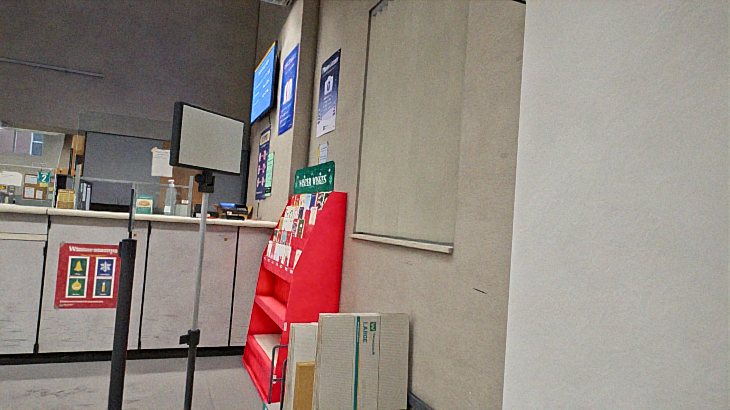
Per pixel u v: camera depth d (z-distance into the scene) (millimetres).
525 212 1431
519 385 1395
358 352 2020
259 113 5060
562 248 1288
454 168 2027
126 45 6417
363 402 2007
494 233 1680
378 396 2036
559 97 1343
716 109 953
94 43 6270
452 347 1858
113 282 3508
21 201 13354
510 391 1428
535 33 1454
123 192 6390
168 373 3351
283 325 2889
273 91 4565
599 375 1150
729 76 935
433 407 1946
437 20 2203
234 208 3909
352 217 2949
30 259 3311
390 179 2537
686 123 1006
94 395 2879
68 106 6149
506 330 1582
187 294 3706
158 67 6568
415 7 2427
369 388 2024
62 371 3243
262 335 3784
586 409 1177
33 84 6004
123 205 6815
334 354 1978
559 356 1268
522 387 1384
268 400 2746
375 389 2034
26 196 13388
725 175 928
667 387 998
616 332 1118
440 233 2019
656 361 1024
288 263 3237
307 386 2206
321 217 2988
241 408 2842
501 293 1620
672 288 1005
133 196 2204
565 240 1281
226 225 3825
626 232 1115
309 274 2954
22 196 13354
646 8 1114
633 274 1090
